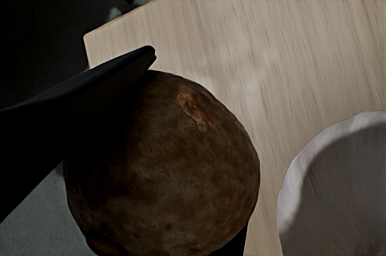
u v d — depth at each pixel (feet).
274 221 0.737
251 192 0.254
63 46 4.383
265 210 0.745
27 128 0.166
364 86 0.648
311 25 0.685
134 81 0.237
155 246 0.234
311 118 0.693
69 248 4.512
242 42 0.750
